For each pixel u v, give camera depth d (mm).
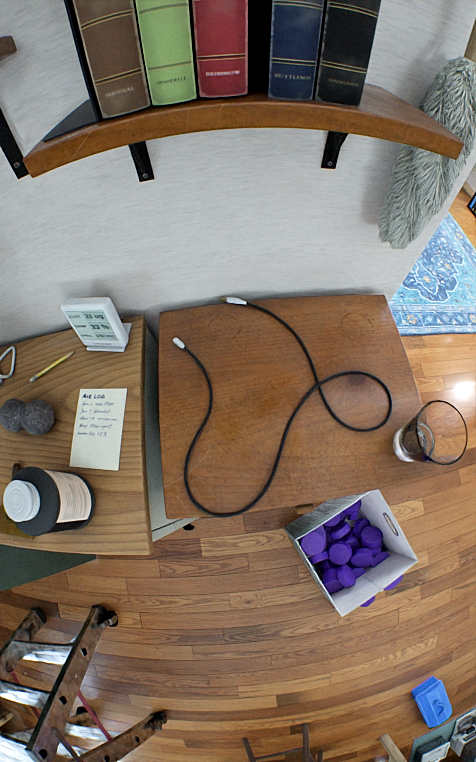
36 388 430
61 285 385
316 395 431
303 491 385
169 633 933
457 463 1173
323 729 735
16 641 621
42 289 380
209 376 439
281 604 989
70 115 118
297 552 1062
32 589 945
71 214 273
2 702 583
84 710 692
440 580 994
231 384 435
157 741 680
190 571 1031
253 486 387
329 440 409
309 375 441
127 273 400
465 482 1142
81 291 411
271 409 423
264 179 283
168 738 697
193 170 259
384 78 146
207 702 810
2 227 246
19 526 264
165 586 1005
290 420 413
